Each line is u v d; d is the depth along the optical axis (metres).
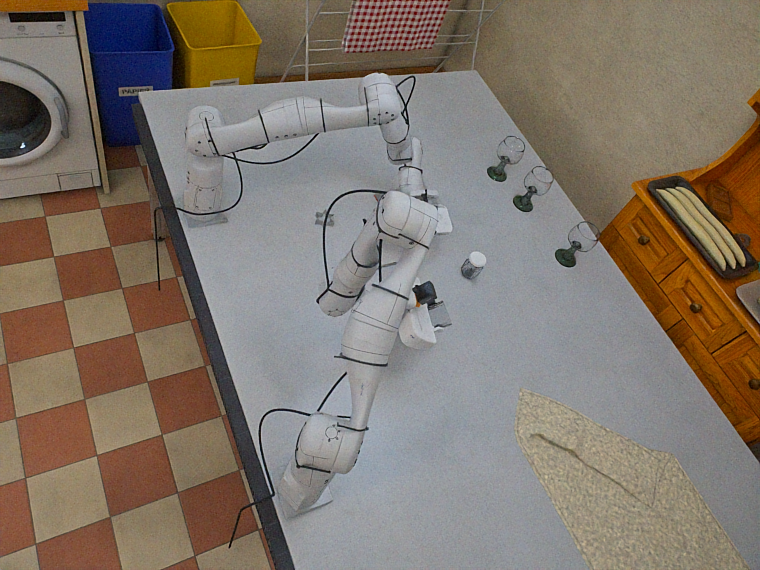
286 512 1.247
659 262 2.017
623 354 1.754
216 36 2.691
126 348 2.104
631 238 2.094
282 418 1.372
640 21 2.321
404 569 1.256
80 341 2.075
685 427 1.663
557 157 2.855
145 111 1.798
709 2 2.074
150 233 2.399
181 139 1.773
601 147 2.614
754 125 1.903
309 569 1.208
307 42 2.508
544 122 2.882
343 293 1.242
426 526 1.319
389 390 1.485
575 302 1.822
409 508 1.332
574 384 1.646
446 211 1.708
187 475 1.920
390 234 1.035
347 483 1.327
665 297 2.022
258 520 1.900
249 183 1.746
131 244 2.347
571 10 2.600
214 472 1.947
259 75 3.017
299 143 1.895
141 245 2.357
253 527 1.885
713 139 2.164
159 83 2.407
